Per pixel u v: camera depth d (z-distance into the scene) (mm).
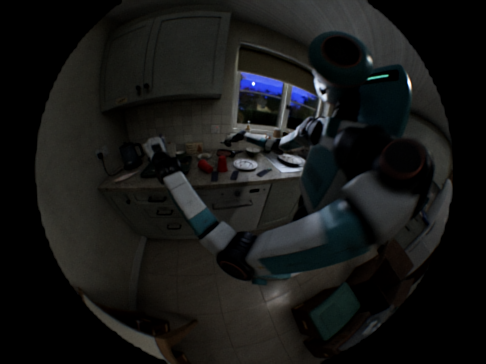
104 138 435
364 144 105
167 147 832
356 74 79
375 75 90
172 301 397
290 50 705
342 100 163
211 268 792
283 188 867
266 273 141
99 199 371
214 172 735
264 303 513
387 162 62
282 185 842
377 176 75
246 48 689
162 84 470
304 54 739
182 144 1005
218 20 296
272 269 132
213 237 197
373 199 68
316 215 139
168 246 885
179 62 426
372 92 121
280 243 137
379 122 120
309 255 101
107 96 312
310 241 105
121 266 343
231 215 876
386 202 52
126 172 596
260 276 633
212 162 882
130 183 505
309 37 503
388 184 57
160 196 602
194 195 251
